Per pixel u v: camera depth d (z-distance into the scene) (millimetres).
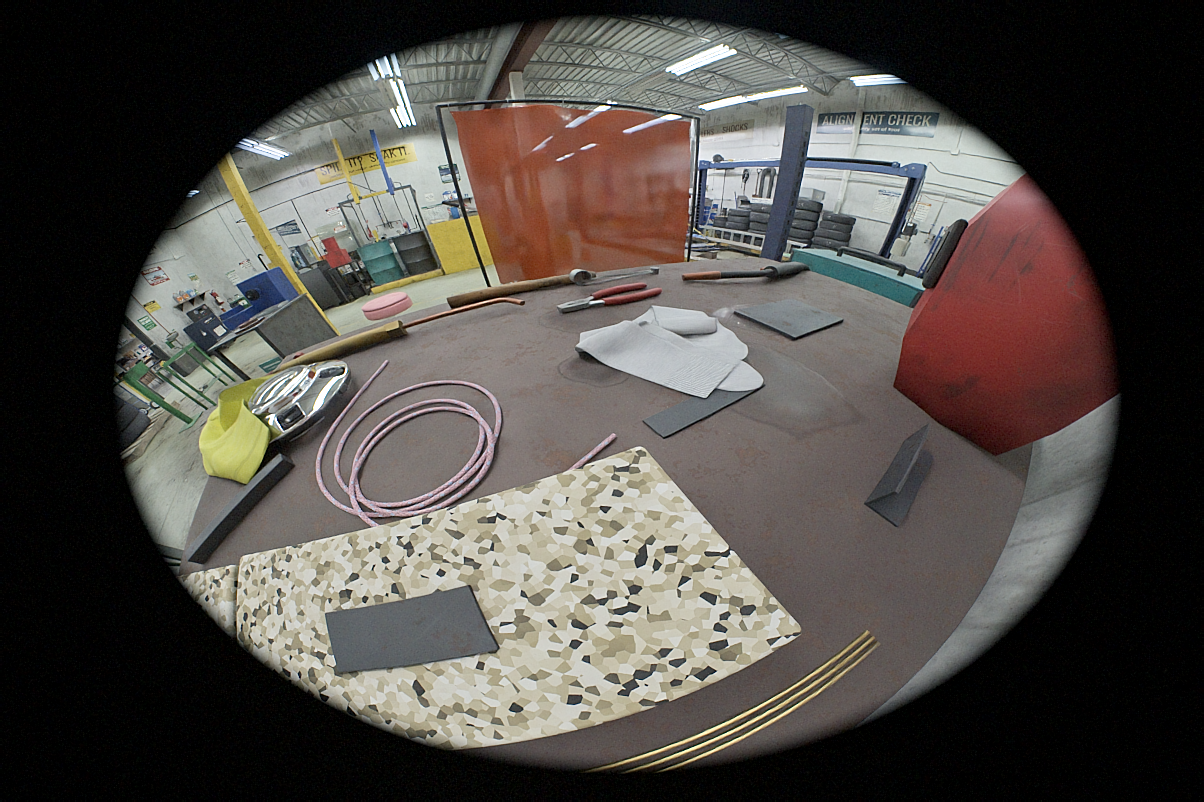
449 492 162
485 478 174
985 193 1487
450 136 3383
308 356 296
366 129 2443
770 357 276
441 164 3867
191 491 777
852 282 697
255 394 187
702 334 311
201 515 110
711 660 51
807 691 56
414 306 2860
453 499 156
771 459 178
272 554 67
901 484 120
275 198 2573
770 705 54
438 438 203
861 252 691
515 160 995
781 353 282
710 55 1265
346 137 2382
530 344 312
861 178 2856
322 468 173
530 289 464
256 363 2177
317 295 3195
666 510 98
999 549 86
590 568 80
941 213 2245
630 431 205
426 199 4401
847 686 53
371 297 3587
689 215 6242
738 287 460
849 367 260
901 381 218
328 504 147
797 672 67
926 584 88
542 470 179
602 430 206
